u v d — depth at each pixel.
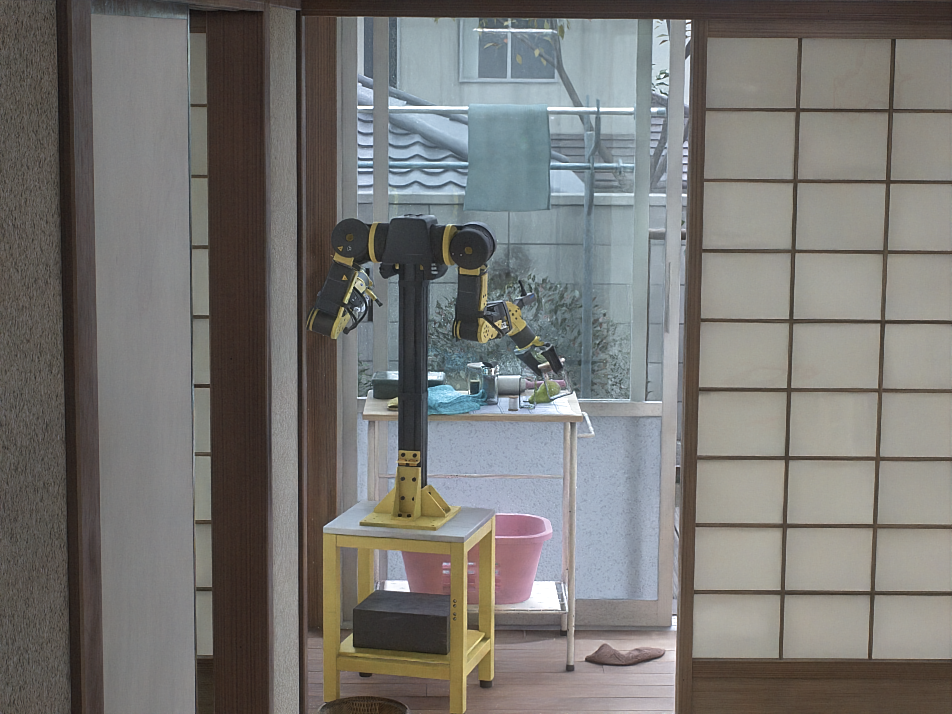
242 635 3.764
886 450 4.668
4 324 1.595
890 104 4.537
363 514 5.356
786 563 4.705
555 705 5.338
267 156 3.674
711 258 4.600
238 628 3.762
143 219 2.373
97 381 1.938
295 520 4.553
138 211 2.335
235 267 3.664
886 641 4.734
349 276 5.230
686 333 4.601
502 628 6.019
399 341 5.249
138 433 2.346
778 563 4.705
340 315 5.240
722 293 4.612
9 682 1.622
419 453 5.276
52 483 1.790
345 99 5.844
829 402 4.650
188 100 2.758
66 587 1.858
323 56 5.767
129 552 2.287
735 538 4.695
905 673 4.718
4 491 1.599
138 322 2.341
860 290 4.613
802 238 4.595
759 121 4.556
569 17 4.474
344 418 5.980
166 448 2.576
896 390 4.633
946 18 4.481
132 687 2.315
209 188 3.643
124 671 2.258
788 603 4.719
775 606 4.720
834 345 4.631
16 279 1.637
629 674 5.603
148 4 2.394
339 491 5.963
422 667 5.207
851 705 4.739
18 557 1.652
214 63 3.611
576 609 6.034
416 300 5.232
